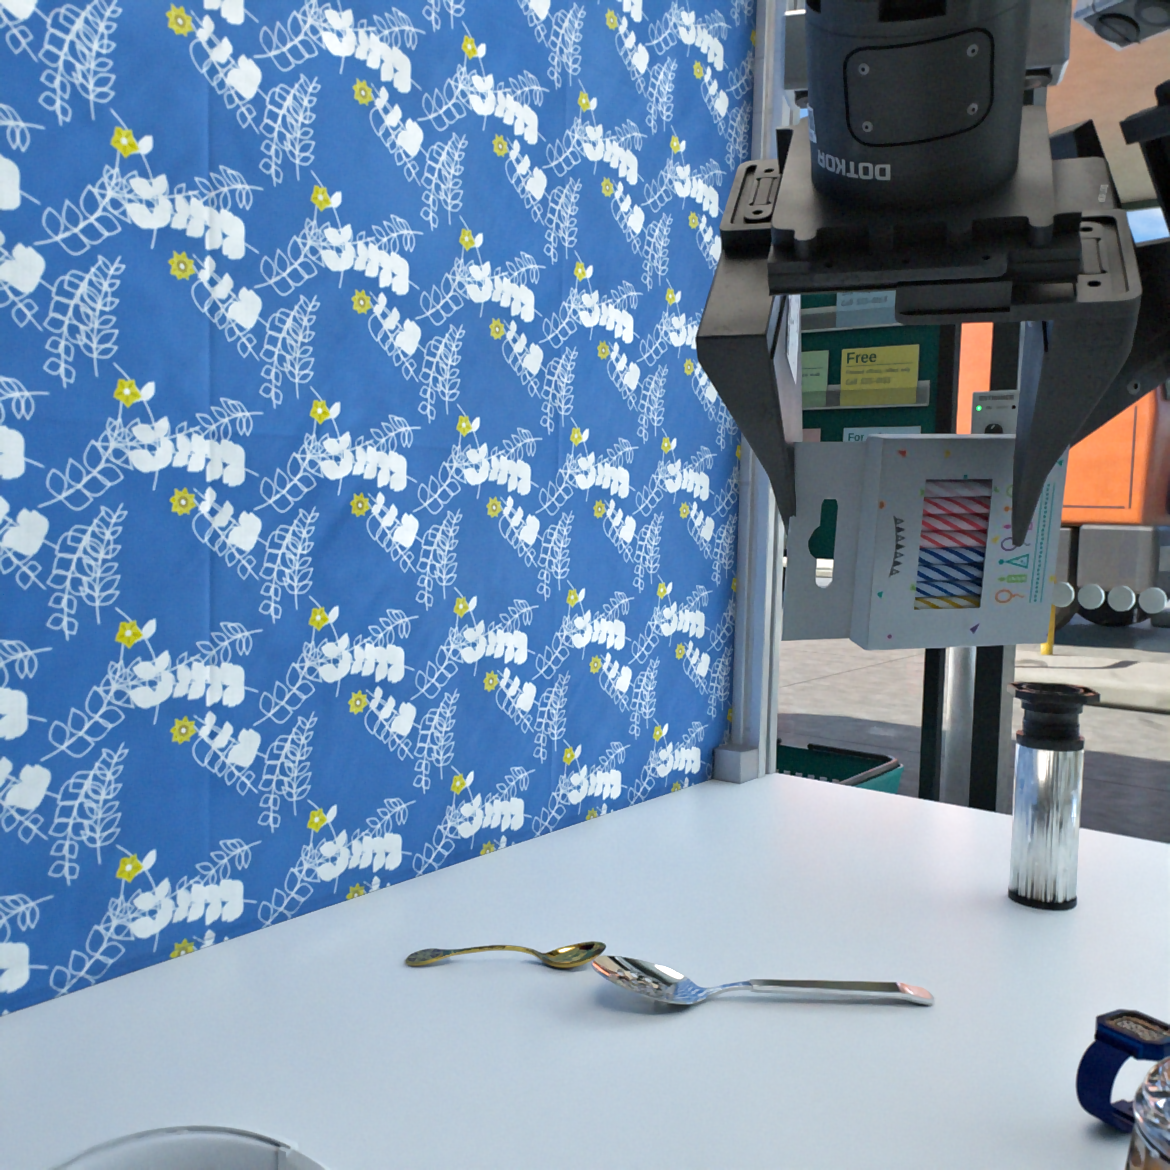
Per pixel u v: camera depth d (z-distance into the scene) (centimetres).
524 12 100.2
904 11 29.1
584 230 108.5
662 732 124.6
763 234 36.2
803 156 35.4
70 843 72.3
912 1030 70.4
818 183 33.4
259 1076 63.0
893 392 211.6
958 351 205.7
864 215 32.0
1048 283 30.7
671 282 120.4
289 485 83.7
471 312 97.3
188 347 76.5
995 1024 71.6
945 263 30.5
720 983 76.5
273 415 82.2
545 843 106.6
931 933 86.5
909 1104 61.7
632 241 114.6
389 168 89.2
